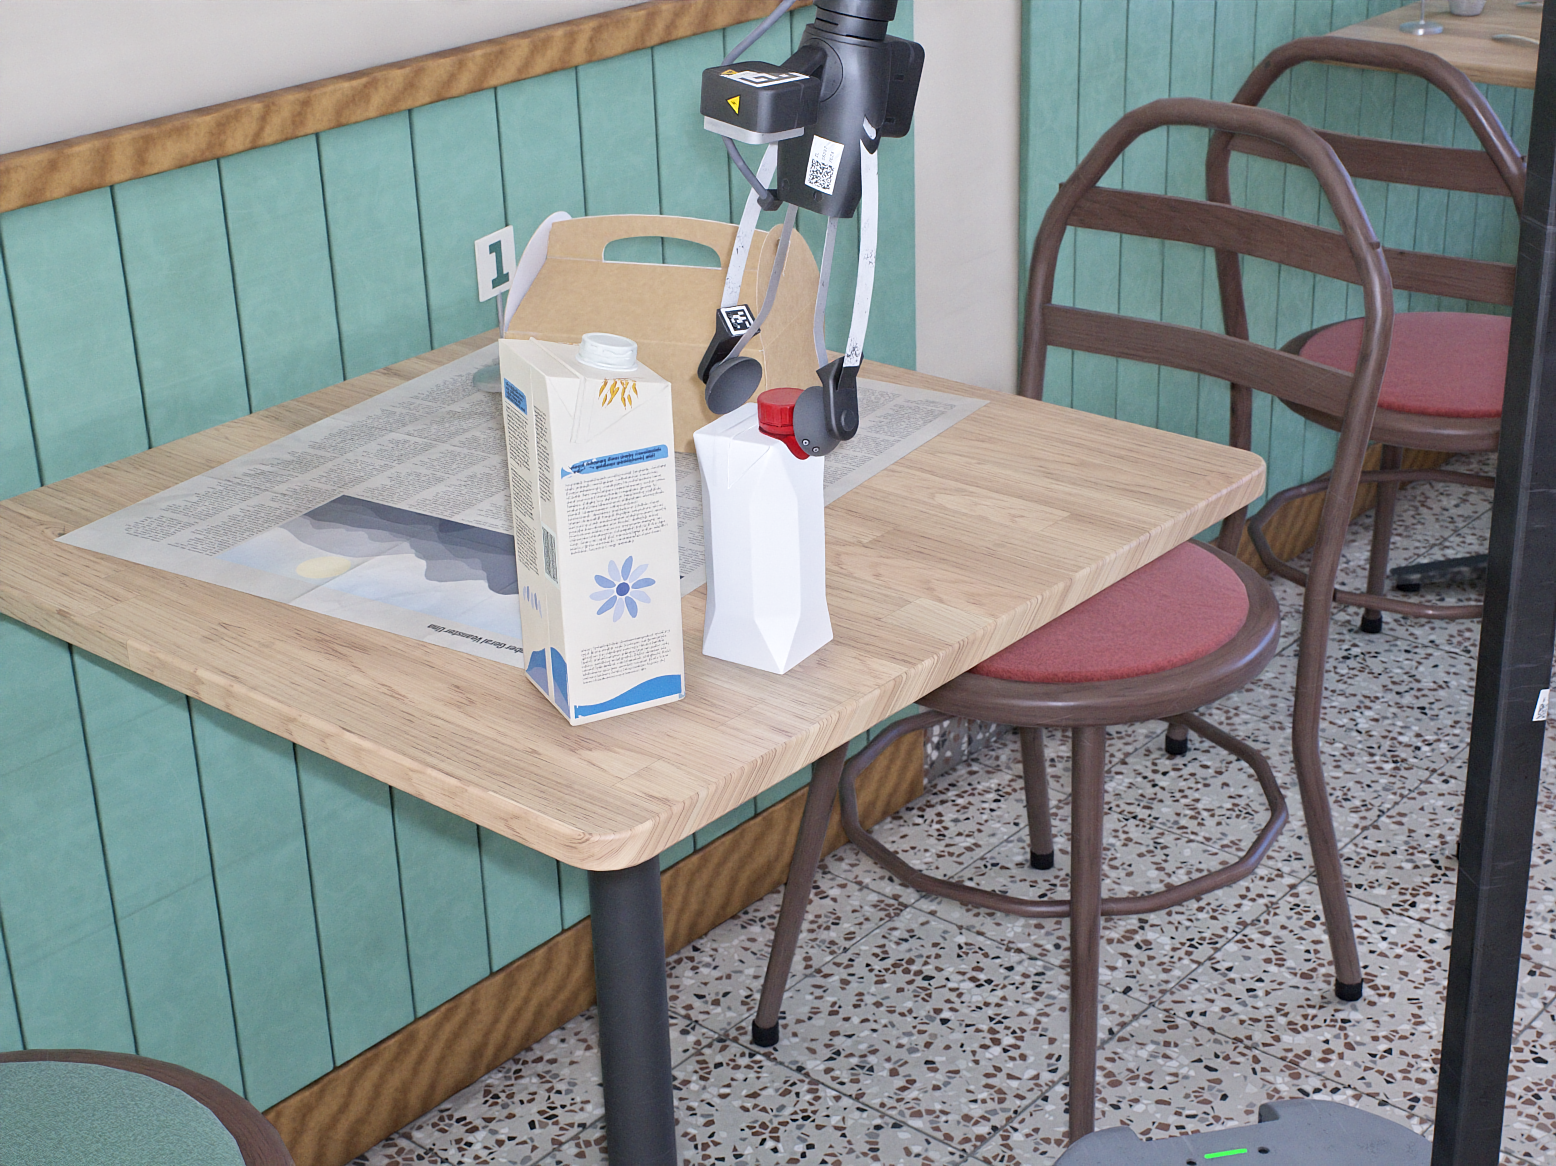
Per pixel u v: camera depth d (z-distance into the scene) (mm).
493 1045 2305
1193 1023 2352
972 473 1689
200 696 1447
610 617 1340
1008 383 2733
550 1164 2182
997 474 1685
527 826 1272
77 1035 1923
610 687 1357
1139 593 2139
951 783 2801
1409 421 2547
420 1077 2237
